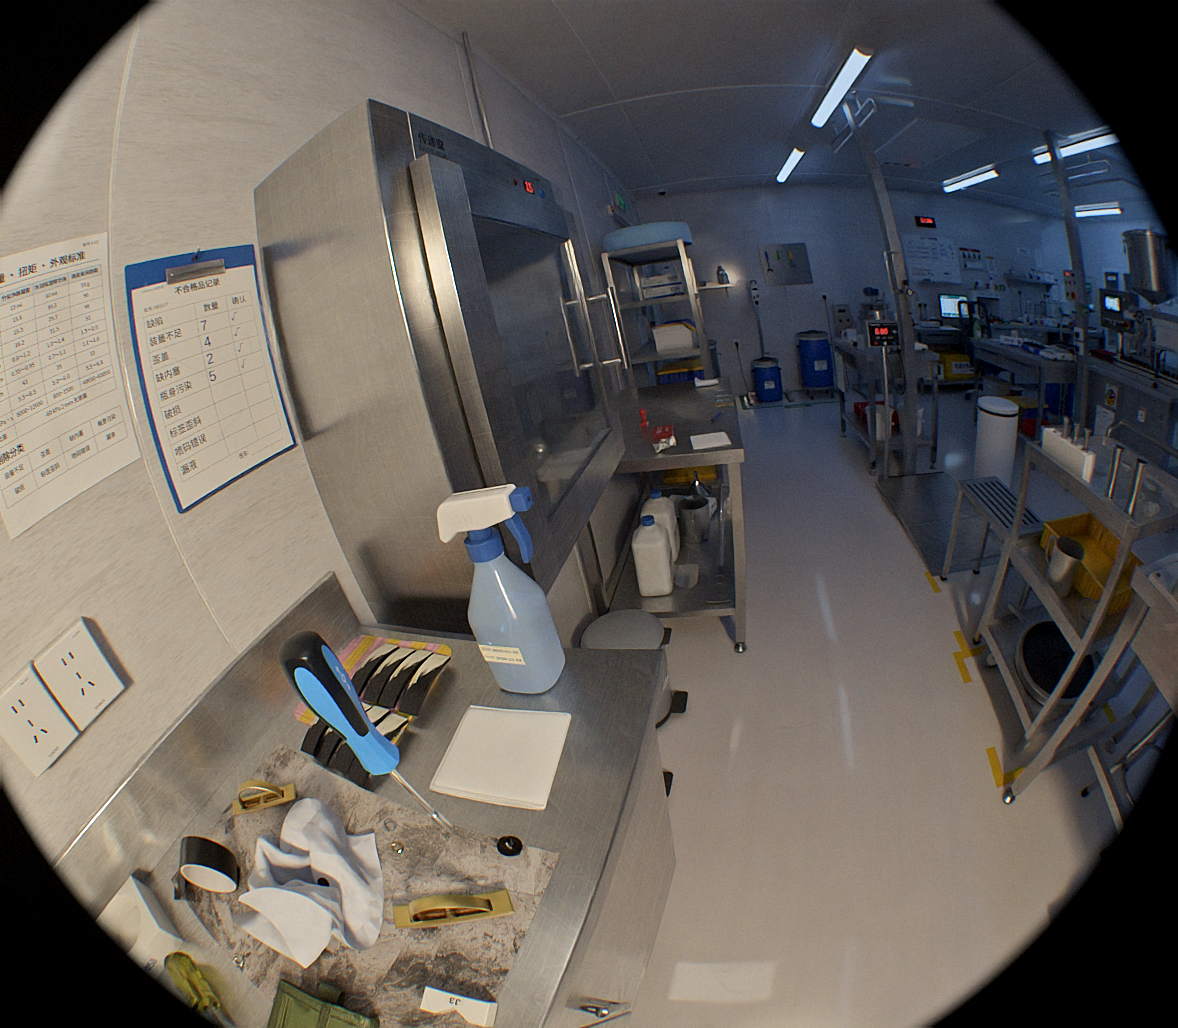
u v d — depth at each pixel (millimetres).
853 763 914
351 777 332
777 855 742
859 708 1090
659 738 1270
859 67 956
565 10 823
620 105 1778
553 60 1200
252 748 370
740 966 460
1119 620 357
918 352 2087
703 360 2228
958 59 569
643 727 369
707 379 2207
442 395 510
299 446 568
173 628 328
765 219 4023
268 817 273
